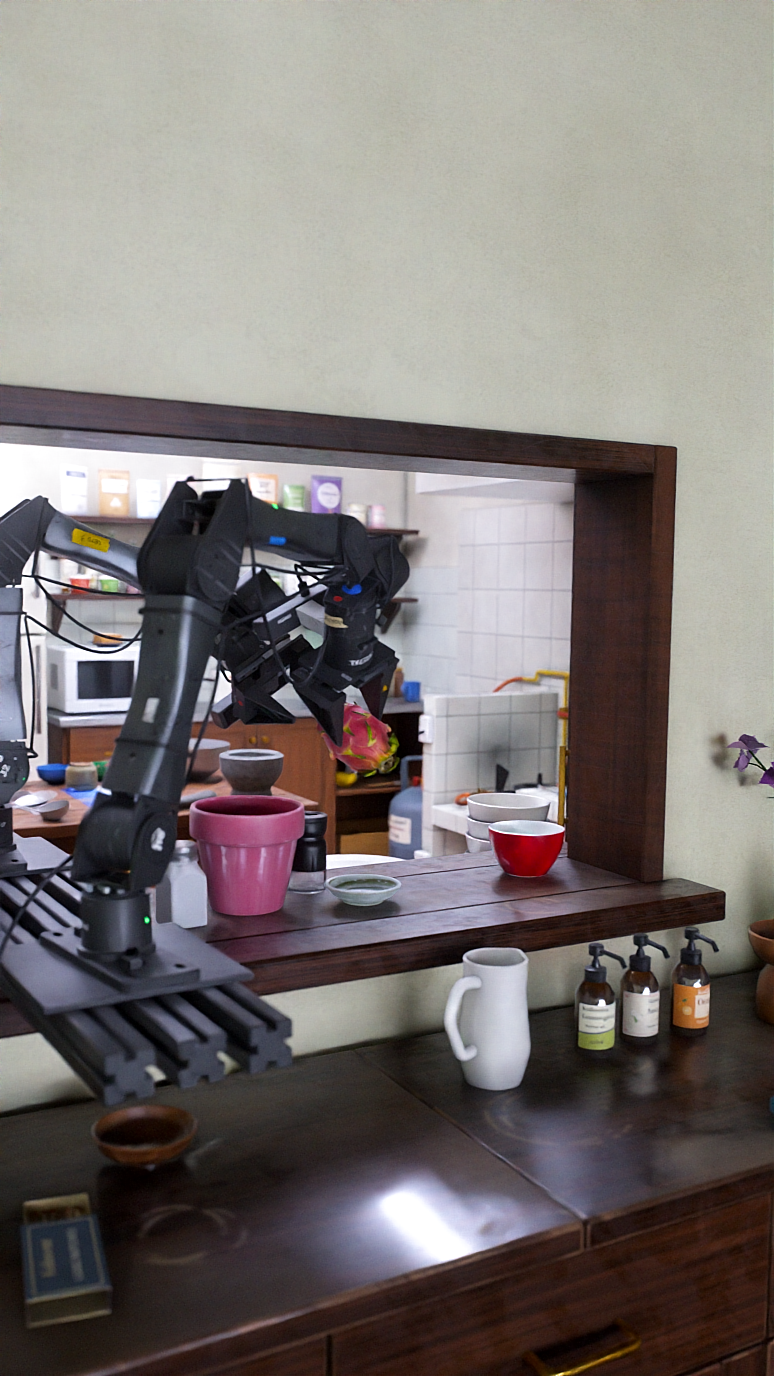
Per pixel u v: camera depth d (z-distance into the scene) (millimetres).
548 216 1496
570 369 1531
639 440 1594
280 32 1307
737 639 1709
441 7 1401
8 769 1499
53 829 2980
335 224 1357
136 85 1236
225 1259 976
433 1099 1288
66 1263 931
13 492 5121
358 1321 937
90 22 1209
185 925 1384
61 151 1205
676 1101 1292
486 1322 1014
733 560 1693
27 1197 1070
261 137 1306
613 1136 1206
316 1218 1041
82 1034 950
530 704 4917
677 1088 1326
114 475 5196
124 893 1097
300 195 1333
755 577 1717
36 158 1194
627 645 1657
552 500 4849
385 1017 1471
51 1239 965
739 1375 1171
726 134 1626
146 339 1262
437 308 1429
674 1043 1458
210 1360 877
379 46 1366
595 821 1729
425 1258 981
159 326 1268
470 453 1457
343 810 6004
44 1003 999
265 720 1598
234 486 1169
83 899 1093
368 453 1395
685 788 1683
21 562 1487
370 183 1374
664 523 1613
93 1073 932
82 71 1209
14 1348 858
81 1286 901
